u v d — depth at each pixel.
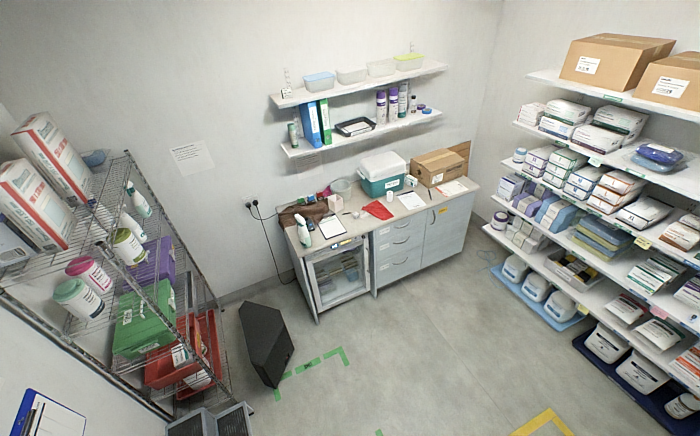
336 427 1.945
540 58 2.085
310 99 1.762
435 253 2.654
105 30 1.419
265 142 2.048
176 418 1.950
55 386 1.156
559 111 1.739
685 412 1.750
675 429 1.776
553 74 1.763
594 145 1.620
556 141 1.771
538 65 2.113
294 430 1.954
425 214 2.280
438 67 1.996
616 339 1.977
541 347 2.212
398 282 2.778
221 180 2.071
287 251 2.701
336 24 1.816
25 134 1.127
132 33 1.464
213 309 2.494
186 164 1.913
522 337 2.281
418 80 2.267
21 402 1.003
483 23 2.222
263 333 2.077
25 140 1.136
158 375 1.792
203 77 1.687
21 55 1.353
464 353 2.230
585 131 1.639
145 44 1.506
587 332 2.222
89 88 1.513
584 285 1.972
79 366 1.313
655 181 1.408
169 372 1.800
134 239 1.491
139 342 1.455
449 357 2.218
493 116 2.600
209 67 1.672
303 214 2.249
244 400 2.122
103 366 1.402
